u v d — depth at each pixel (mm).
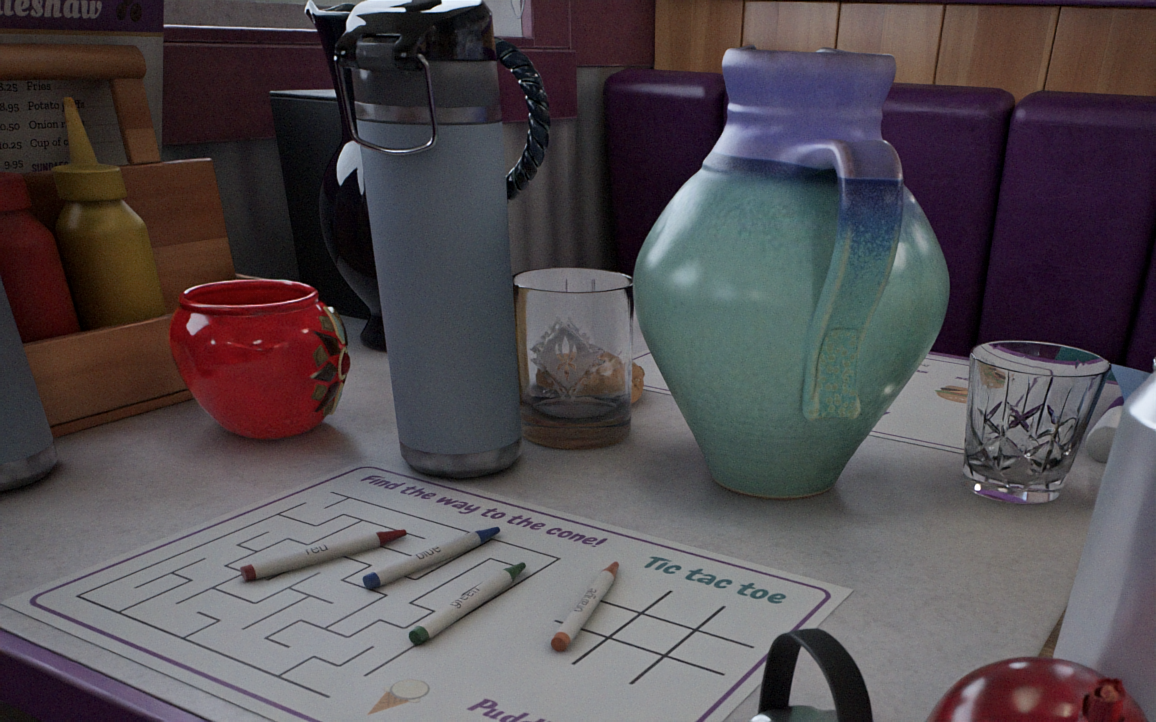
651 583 540
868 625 510
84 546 557
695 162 1392
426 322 595
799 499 648
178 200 801
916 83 1347
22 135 733
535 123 815
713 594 532
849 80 517
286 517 597
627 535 591
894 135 1246
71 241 703
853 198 475
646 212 1474
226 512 602
